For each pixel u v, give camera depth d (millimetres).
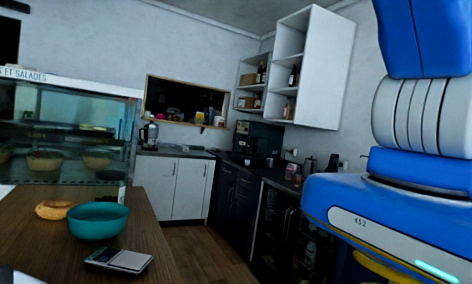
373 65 2129
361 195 299
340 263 1499
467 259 211
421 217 246
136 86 3105
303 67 2102
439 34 263
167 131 3343
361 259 477
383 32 296
